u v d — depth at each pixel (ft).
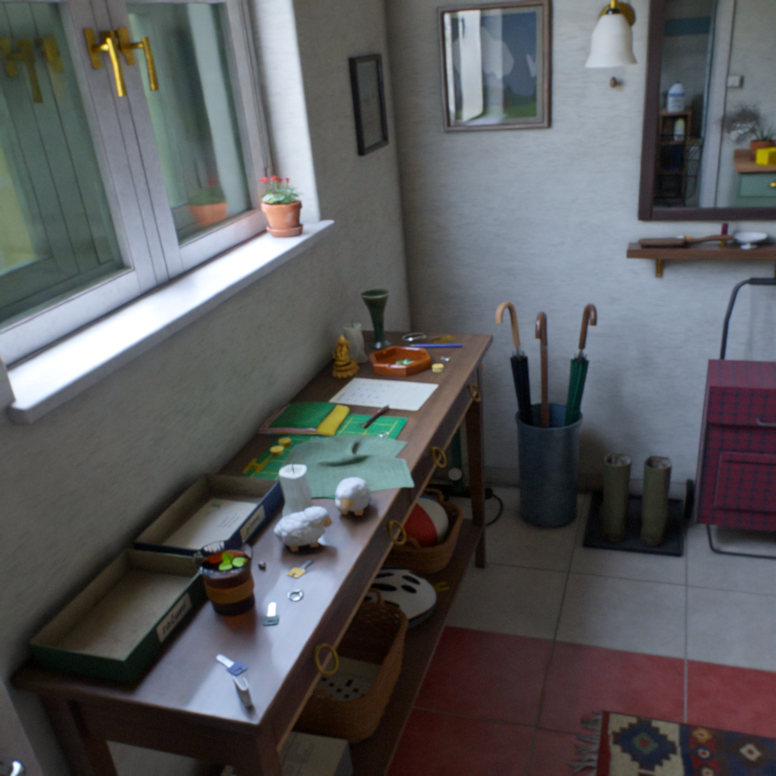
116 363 4.266
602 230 8.394
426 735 6.702
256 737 3.666
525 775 6.288
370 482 5.238
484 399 9.735
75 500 4.198
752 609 7.818
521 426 8.817
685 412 9.101
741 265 8.177
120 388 4.481
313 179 6.694
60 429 4.054
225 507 5.062
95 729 4.064
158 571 4.486
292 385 6.570
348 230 7.462
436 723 6.809
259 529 4.840
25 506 3.866
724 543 8.802
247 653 3.871
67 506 4.144
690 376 8.883
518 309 9.066
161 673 3.788
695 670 7.152
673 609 7.896
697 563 8.519
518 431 8.974
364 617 6.668
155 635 3.889
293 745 5.560
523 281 8.894
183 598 4.099
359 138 7.476
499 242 8.758
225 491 5.221
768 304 8.287
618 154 7.998
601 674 7.186
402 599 6.929
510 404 9.670
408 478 5.266
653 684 7.038
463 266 9.003
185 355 5.067
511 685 7.140
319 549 4.610
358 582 4.842
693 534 8.990
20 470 3.819
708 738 6.461
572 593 8.218
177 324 4.773
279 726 3.916
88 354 4.273
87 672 3.790
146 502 4.789
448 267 9.058
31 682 3.797
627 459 8.725
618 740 6.507
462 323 9.338
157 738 3.949
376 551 5.120
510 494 10.008
